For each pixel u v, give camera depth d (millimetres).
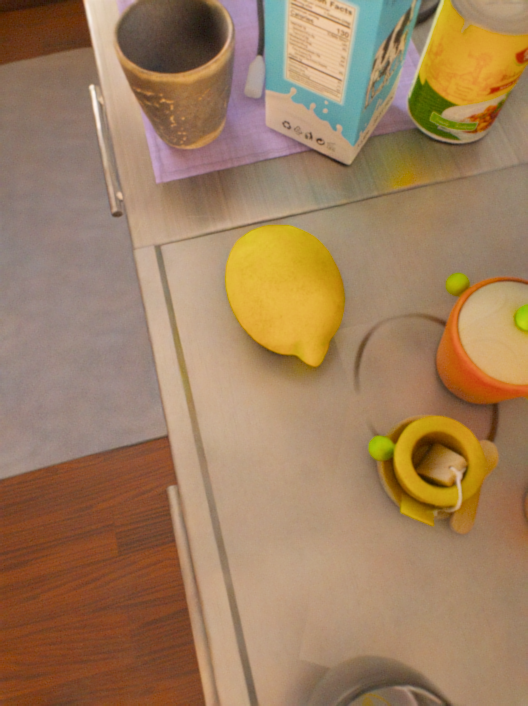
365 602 343
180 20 421
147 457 1225
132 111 480
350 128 418
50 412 1261
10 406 1266
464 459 336
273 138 466
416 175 453
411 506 345
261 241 357
